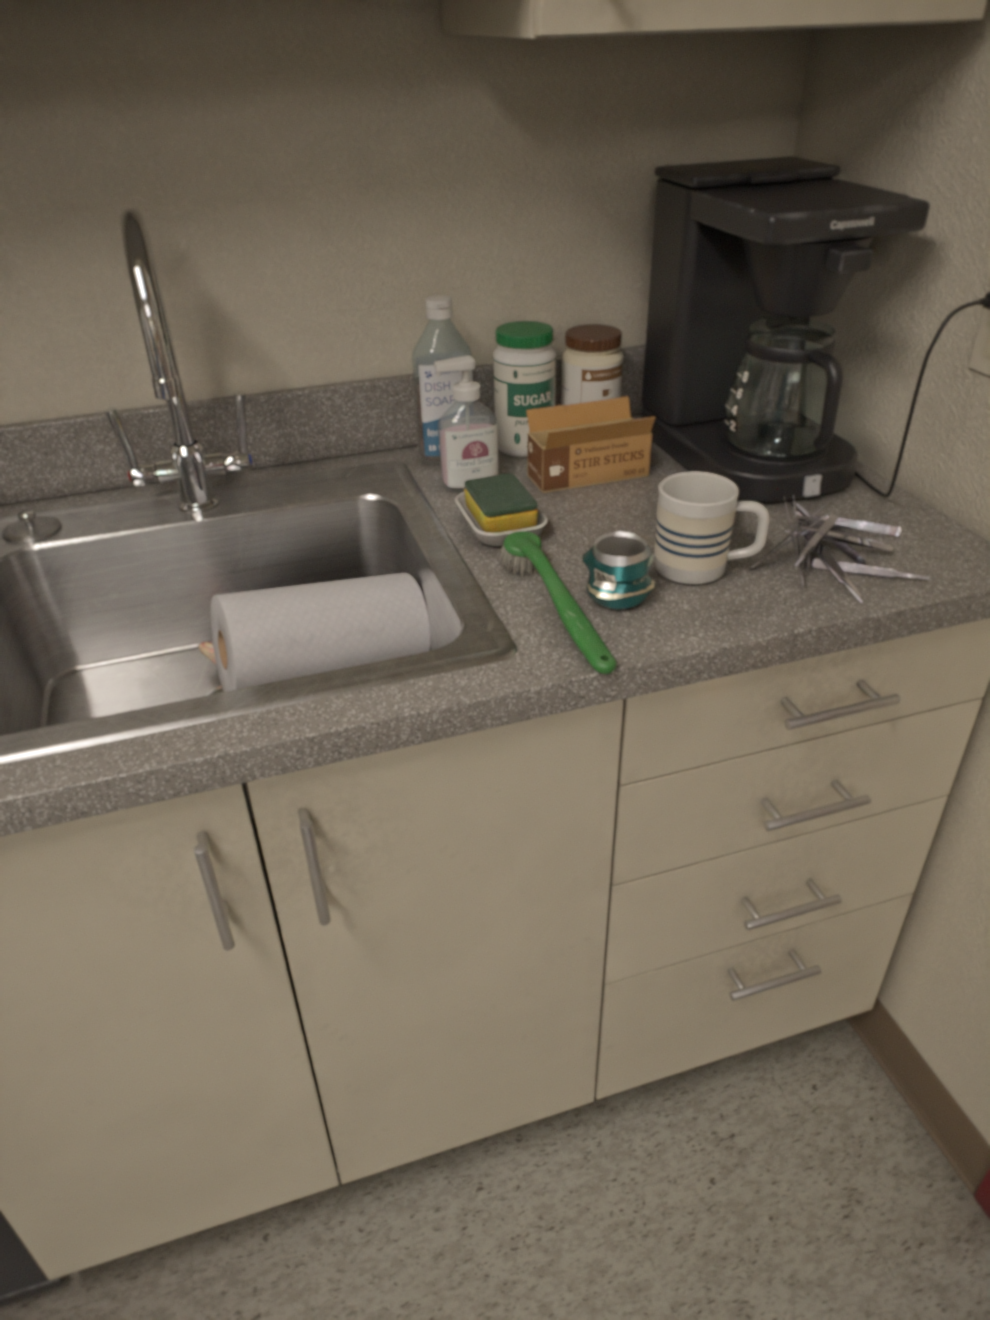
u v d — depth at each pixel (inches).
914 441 46.36
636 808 40.81
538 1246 51.44
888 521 43.80
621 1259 50.81
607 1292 49.52
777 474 44.53
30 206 41.60
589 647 34.79
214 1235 52.30
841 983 55.28
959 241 41.28
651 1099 58.17
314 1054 43.43
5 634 41.82
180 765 30.94
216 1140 44.79
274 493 47.76
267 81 41.75
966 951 50.10
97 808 30.87
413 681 34.30
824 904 46.71
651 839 42.32
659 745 39.04
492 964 43.82
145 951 36.50
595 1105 57.94
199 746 31.55
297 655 40.73
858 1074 59.19
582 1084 52.50
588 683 34.52
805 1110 57.36
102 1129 41.70
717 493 39.62
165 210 43.28
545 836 39.99
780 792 43.33
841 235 39.00
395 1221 52.68
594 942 45.35
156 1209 46.43
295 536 47.25
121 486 48.85
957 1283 49.48
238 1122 44.53
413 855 38.14
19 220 41.77
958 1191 53.27
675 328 46.89
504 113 45.40
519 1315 48.75
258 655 39.93
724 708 39.01
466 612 37.94
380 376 50.65
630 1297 49.31
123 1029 38.55
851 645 37.78
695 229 43.98
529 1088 50.98
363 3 41.25
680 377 48.06
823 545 42.04
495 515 41.75
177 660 47.58
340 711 32.94
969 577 39.44
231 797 33.61
